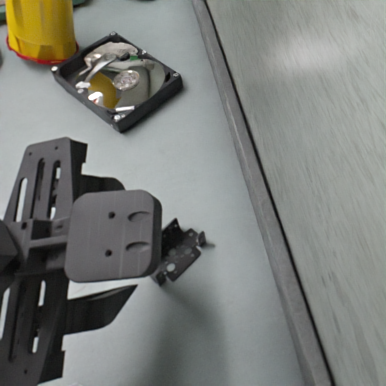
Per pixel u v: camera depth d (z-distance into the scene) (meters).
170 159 0.557
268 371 0.399
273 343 0.415
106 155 0.561
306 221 0.316
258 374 0.398
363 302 0.222
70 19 0.640
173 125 0.595
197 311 0.434
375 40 0.143
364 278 0.212
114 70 0.635
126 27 0.739
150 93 0.605
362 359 0.249
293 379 0.395
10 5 0.612
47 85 0.645
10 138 0.578
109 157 0.559
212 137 0.582
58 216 0.322
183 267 0.462
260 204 0.449
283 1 0.244
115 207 0.274
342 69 0.178
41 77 0.656
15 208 0.338
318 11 0.191
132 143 0.574
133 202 0.276
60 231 0.287
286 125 0.310
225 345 0.414
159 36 0.724
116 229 0.269
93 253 0.263
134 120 0.590
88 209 0.273
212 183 0.534
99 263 0.261
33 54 0.654
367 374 0.245
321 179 0.249
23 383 0.285
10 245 0.271
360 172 0.184
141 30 0.734
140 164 0.552
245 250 0.477
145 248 0.267
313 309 0.369
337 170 0.216
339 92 0.188
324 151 0.230
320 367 0.351
